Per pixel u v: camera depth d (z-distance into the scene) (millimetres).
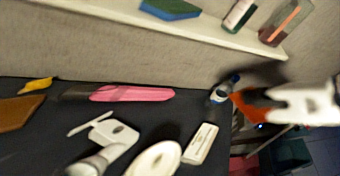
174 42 388
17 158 227
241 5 290
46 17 277
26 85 296
